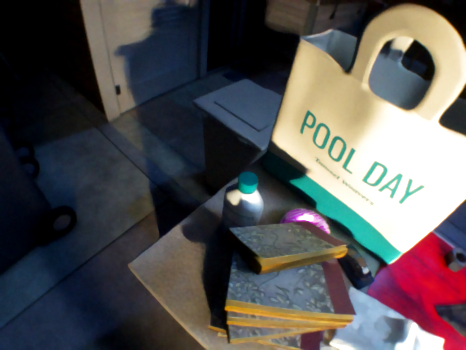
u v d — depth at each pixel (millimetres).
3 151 869
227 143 1264
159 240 480
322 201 535
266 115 1208
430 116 271
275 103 1285
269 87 2619
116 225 1465
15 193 1018
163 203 1606
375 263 486
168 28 1956
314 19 2543
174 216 1548
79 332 1059
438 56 212
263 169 622
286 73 2887
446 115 384
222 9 2205
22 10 2348
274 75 2809
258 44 2975
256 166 626
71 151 1804
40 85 2383
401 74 431
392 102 455
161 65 2149
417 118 284
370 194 415
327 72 362
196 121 2137
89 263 1294
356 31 3826
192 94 2399
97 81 1742
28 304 1091
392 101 454
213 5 2096
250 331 316
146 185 1674
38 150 1780
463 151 269
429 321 404
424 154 309
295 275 351
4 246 1094
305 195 560
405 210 382
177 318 394
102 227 1444
